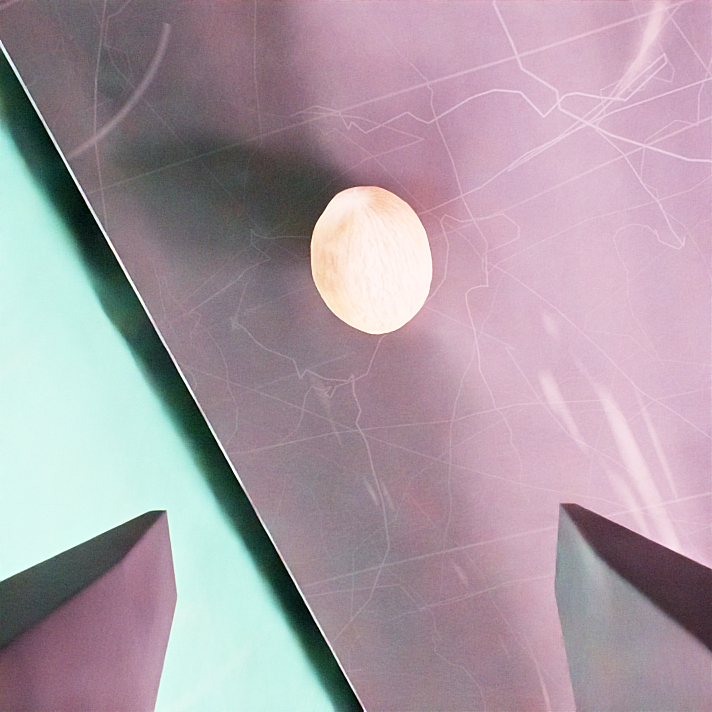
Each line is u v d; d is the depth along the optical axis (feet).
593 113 0.526
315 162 0.566
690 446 0.660
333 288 0.540
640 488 0.690
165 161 0.579
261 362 0.665
